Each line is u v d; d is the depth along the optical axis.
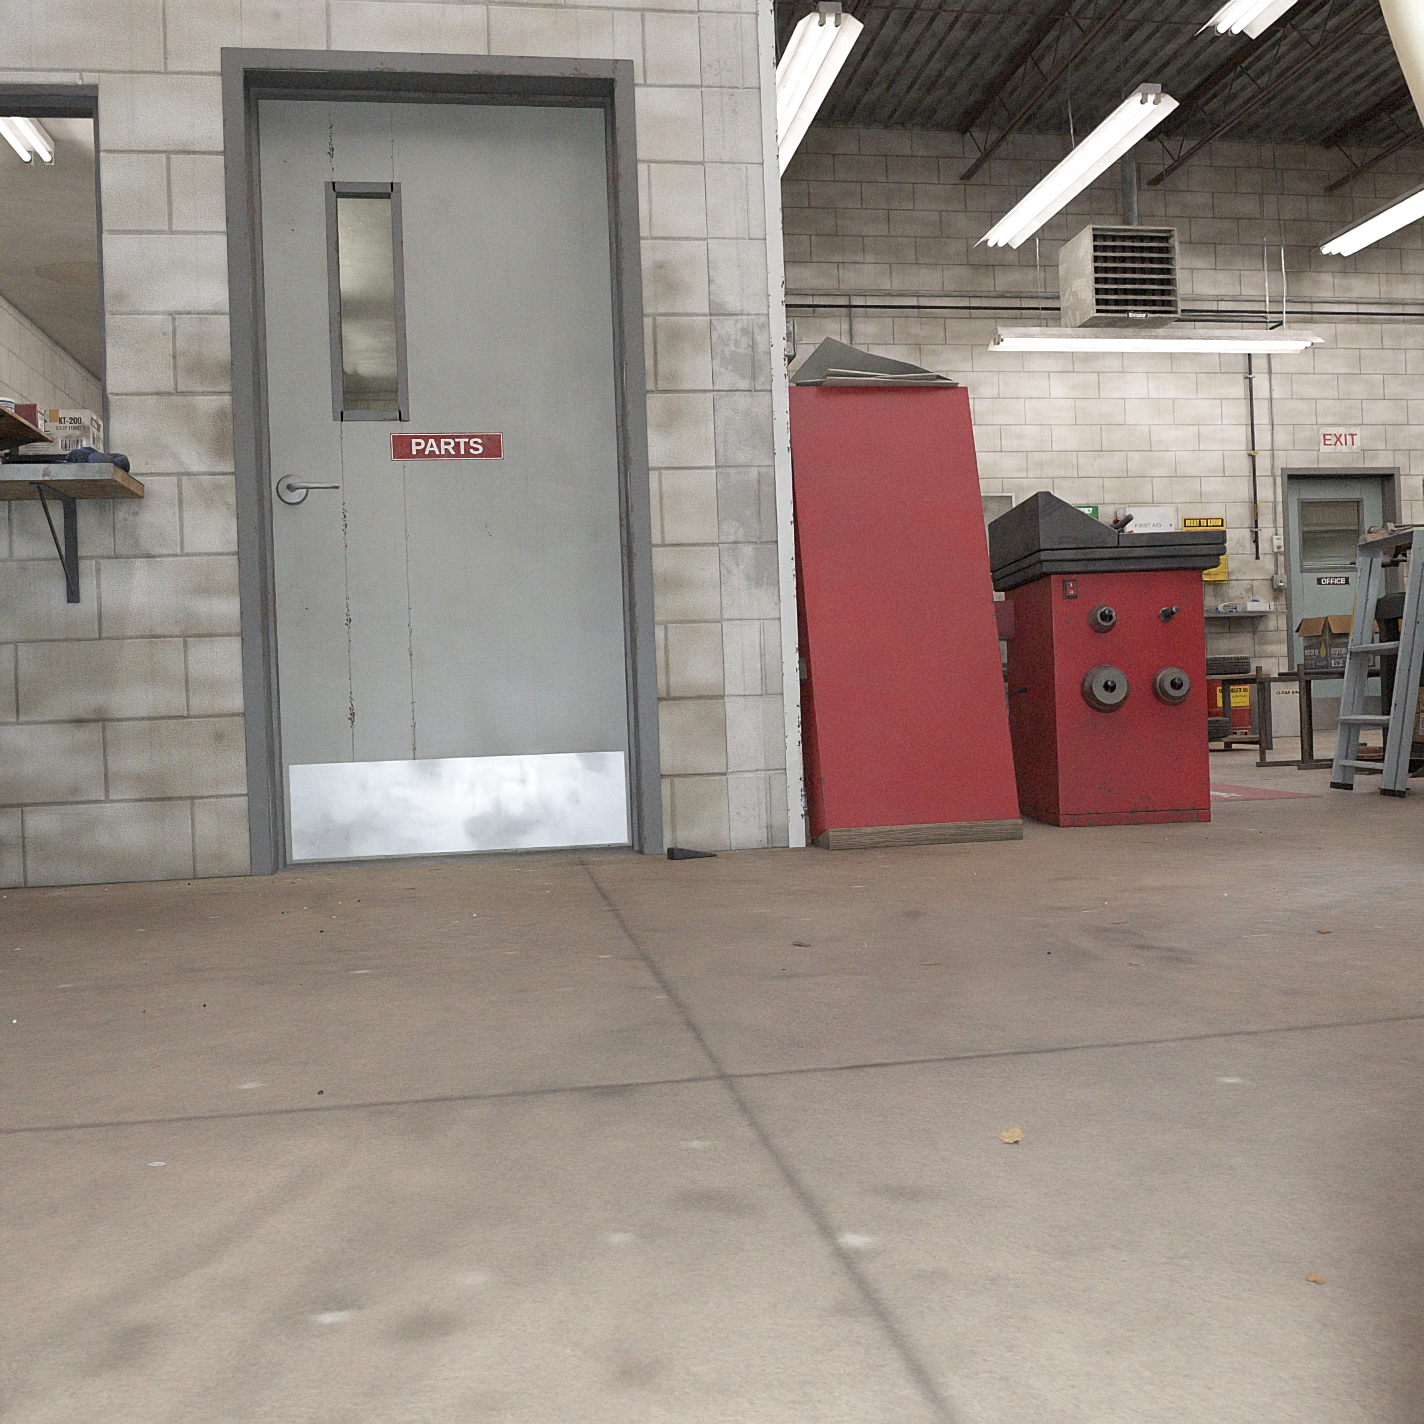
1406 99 10.203
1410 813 3.984
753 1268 0.942
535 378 3.763
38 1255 1.007
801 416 3.883
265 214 3.648
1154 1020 1.608
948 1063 1.455
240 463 3.489
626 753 3.806
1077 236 9.808
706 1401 0.762
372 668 3.697
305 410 3.667
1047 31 8.885
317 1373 0.811
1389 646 4.563
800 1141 1.214
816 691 3.709
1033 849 3.444
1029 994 1.776
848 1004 1.760
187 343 3.472
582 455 3.784
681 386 3.671
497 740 3.750
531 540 3.763
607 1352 0.826
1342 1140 1.155
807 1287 0.908
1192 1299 0.865
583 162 3.781
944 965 1.992
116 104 3.442
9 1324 0.890
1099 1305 0.863
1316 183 10.932
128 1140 1.286
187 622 3.476
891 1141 1.204
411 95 3.660
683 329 3.672
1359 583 4.906
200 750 3.481
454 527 3.730
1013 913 2.443
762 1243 0.986
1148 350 10.067
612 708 3.799
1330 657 6.460
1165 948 2.054
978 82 9.682
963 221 10.466
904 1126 1.246
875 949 2.143
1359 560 4.922
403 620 3.709
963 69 9.516
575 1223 1.038
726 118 3.689
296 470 3.664
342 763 3.684
